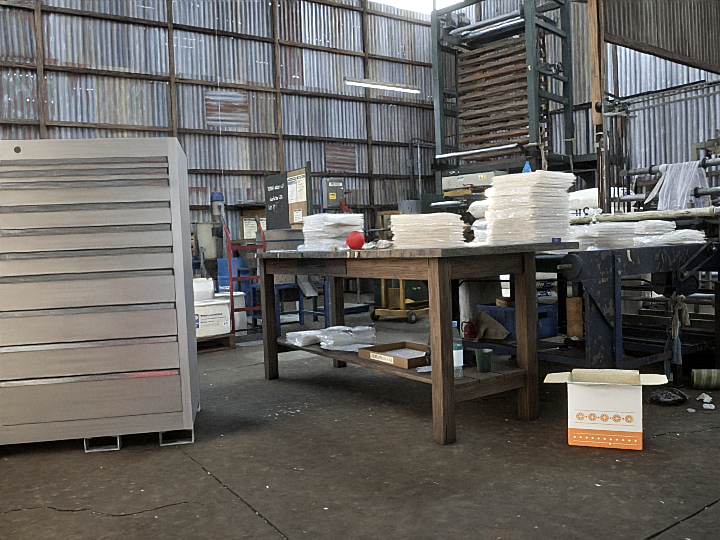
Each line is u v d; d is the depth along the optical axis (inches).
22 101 318.05
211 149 375.40
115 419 105.10
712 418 108.22
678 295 129.02
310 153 413.27
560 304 181.18
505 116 317.18
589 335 114.17
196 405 120.04
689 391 127.36
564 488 81.57
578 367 156.05
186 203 122.04
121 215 103.94
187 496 84.22
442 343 100.71
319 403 131.80
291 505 80.12
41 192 101.22
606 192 195.75
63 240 102.24
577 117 369.90
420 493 82.30
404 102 451.61
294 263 142.89
